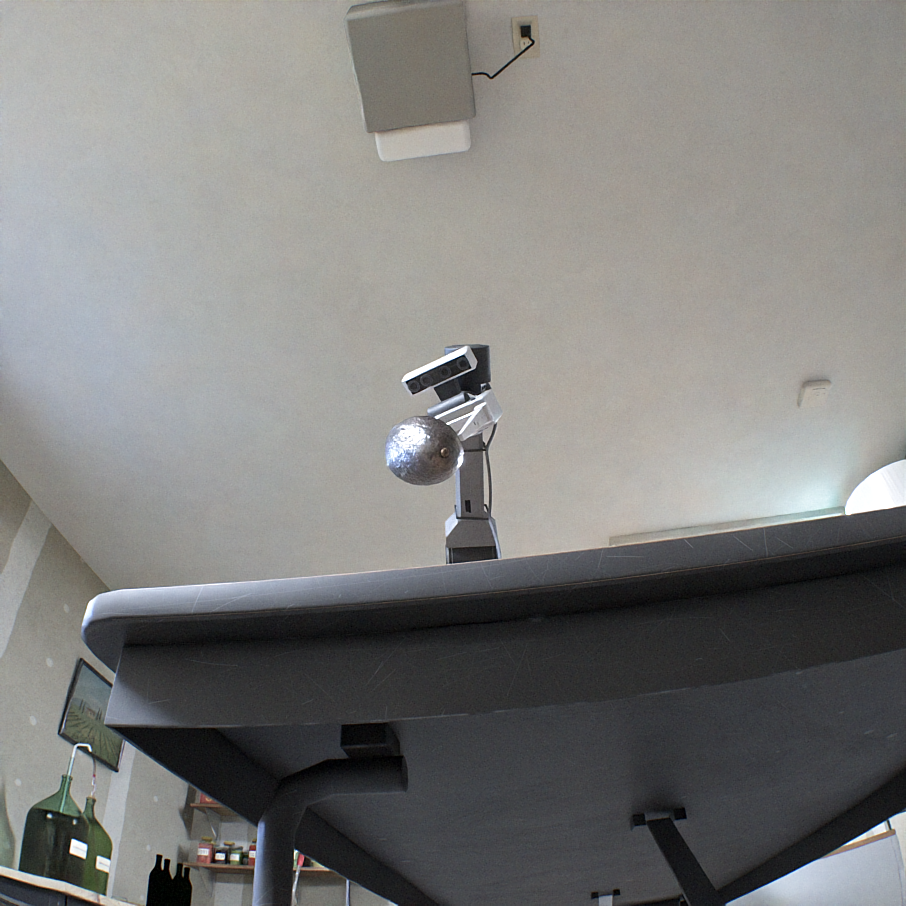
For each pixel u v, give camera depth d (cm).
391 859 79.7
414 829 65.8
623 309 223.7
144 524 299.2
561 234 202.4
